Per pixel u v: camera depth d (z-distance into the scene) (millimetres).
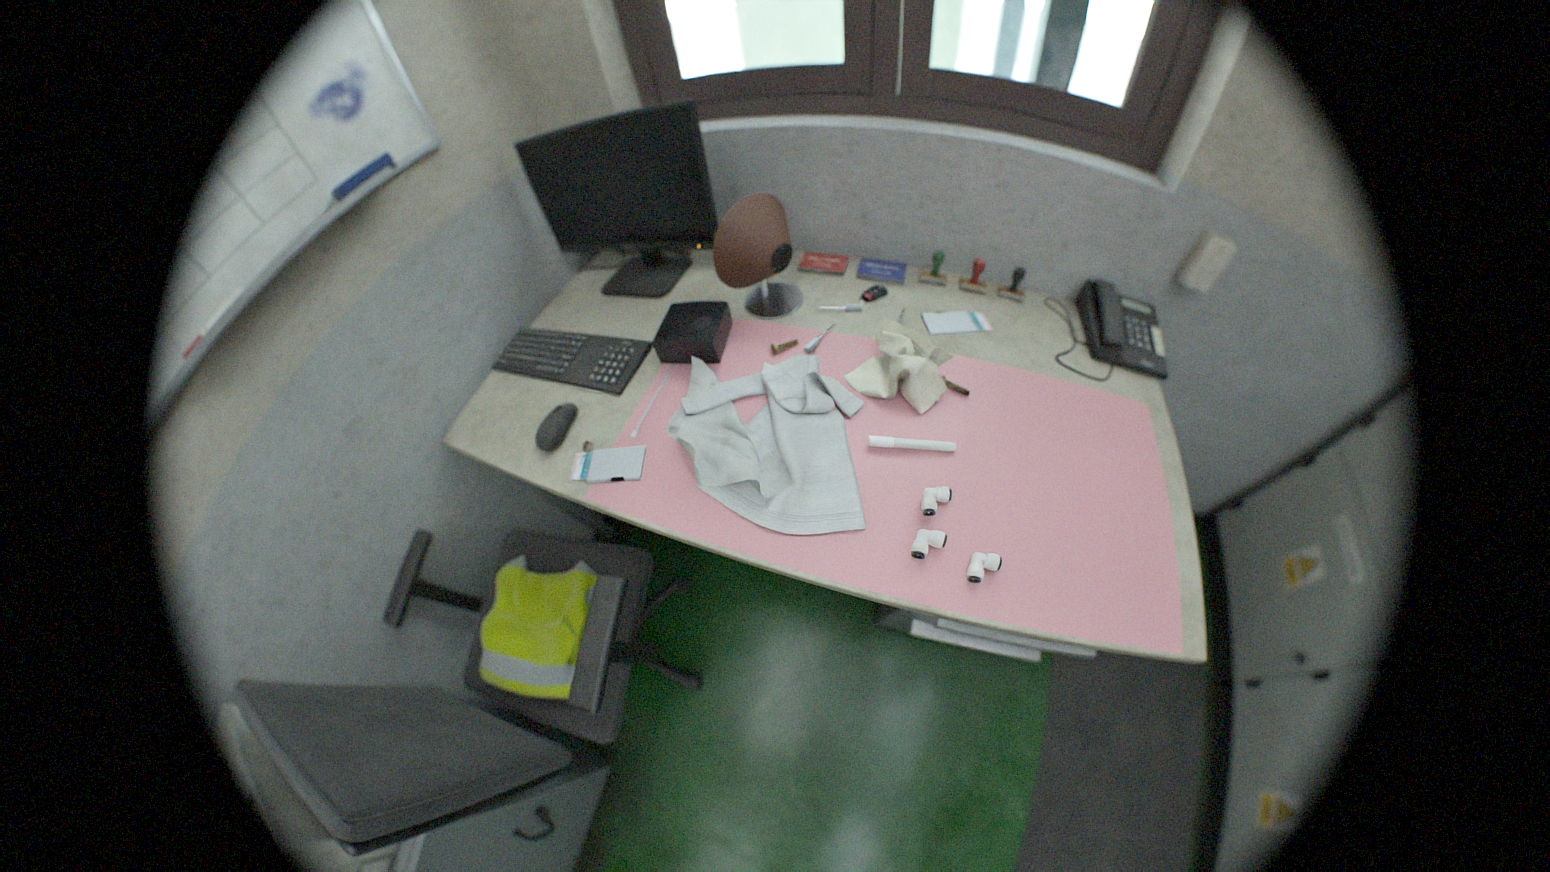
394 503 606
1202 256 460
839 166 663
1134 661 886
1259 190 327
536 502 1036
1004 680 951
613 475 575
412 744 333
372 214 425
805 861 750
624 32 551
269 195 240
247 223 224
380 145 378
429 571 705
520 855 508
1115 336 566
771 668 1056
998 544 464
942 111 569
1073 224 579
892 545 481
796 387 600
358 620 523
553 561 814
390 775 245
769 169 709
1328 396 482
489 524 875
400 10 274
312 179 295
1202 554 1010
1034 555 448
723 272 666
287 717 216
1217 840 461
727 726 975
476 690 663
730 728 971
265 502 341
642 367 707
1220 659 784
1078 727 828
